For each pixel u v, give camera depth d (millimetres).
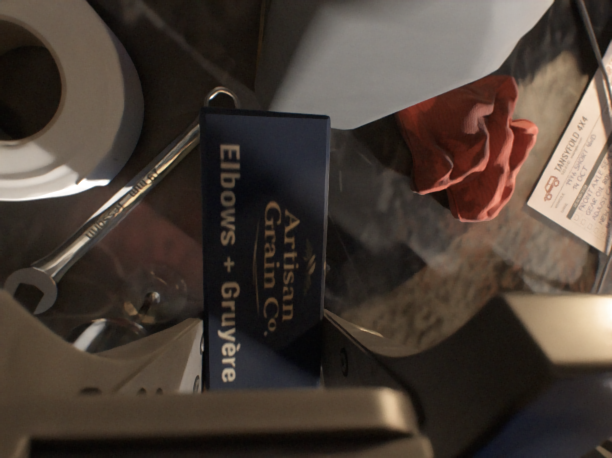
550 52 358
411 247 365
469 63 144
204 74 297
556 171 382
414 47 136
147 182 296
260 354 127
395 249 362
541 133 372
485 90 313
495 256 388
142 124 291
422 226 364
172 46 288
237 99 295
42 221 291
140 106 279
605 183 398
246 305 123
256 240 119
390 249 361
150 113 293
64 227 296
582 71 369
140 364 71
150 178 295
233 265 119
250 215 117
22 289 297
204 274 119
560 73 364
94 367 53
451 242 374
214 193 113
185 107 298
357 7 114
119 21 277
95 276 308
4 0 217
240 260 119
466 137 299
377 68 151
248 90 306
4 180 234
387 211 353
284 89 211
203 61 295
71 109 235
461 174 315
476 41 120
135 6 278
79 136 239
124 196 294
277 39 161
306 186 120
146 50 285
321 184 121
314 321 130
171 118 297
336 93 199
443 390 51
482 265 387
